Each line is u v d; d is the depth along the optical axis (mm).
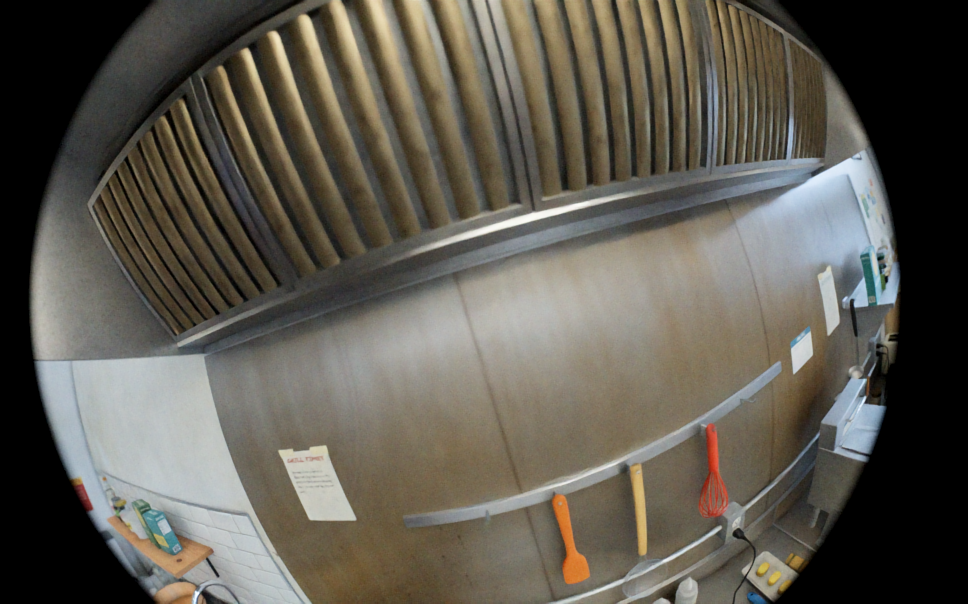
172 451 499
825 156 345
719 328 442
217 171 289
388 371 479
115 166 197
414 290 491
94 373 573
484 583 415
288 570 436
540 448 447
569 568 362
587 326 465
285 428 479
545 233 477
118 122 183
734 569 297
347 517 450
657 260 467
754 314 436
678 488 410
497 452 451
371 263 409
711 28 214
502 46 255
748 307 439
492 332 475
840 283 403
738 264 451
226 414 492
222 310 404
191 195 281
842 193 425
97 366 572
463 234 405
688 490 407
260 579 433
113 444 526
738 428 411
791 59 195
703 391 431
